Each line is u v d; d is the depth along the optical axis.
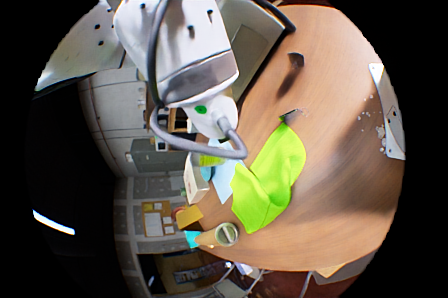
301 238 0.121
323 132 0.109
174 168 2.944
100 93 1.094
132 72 1.183
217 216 0.465
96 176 2.511
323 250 0.067
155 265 3.801
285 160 0.154
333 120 0.089
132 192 2.927
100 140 1.778
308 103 0.124
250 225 0.238
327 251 0.059
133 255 1.571
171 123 1.733
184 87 0.060
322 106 0.102
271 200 0.193
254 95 0.239
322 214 0.098
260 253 0.207
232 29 0.103
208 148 0.052
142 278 1.120
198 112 0.081
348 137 0.070
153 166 2.588
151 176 3.609
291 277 0.431
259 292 0.674
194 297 1.103
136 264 1.399
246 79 0.214
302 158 0.142
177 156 2.604
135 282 0.892
